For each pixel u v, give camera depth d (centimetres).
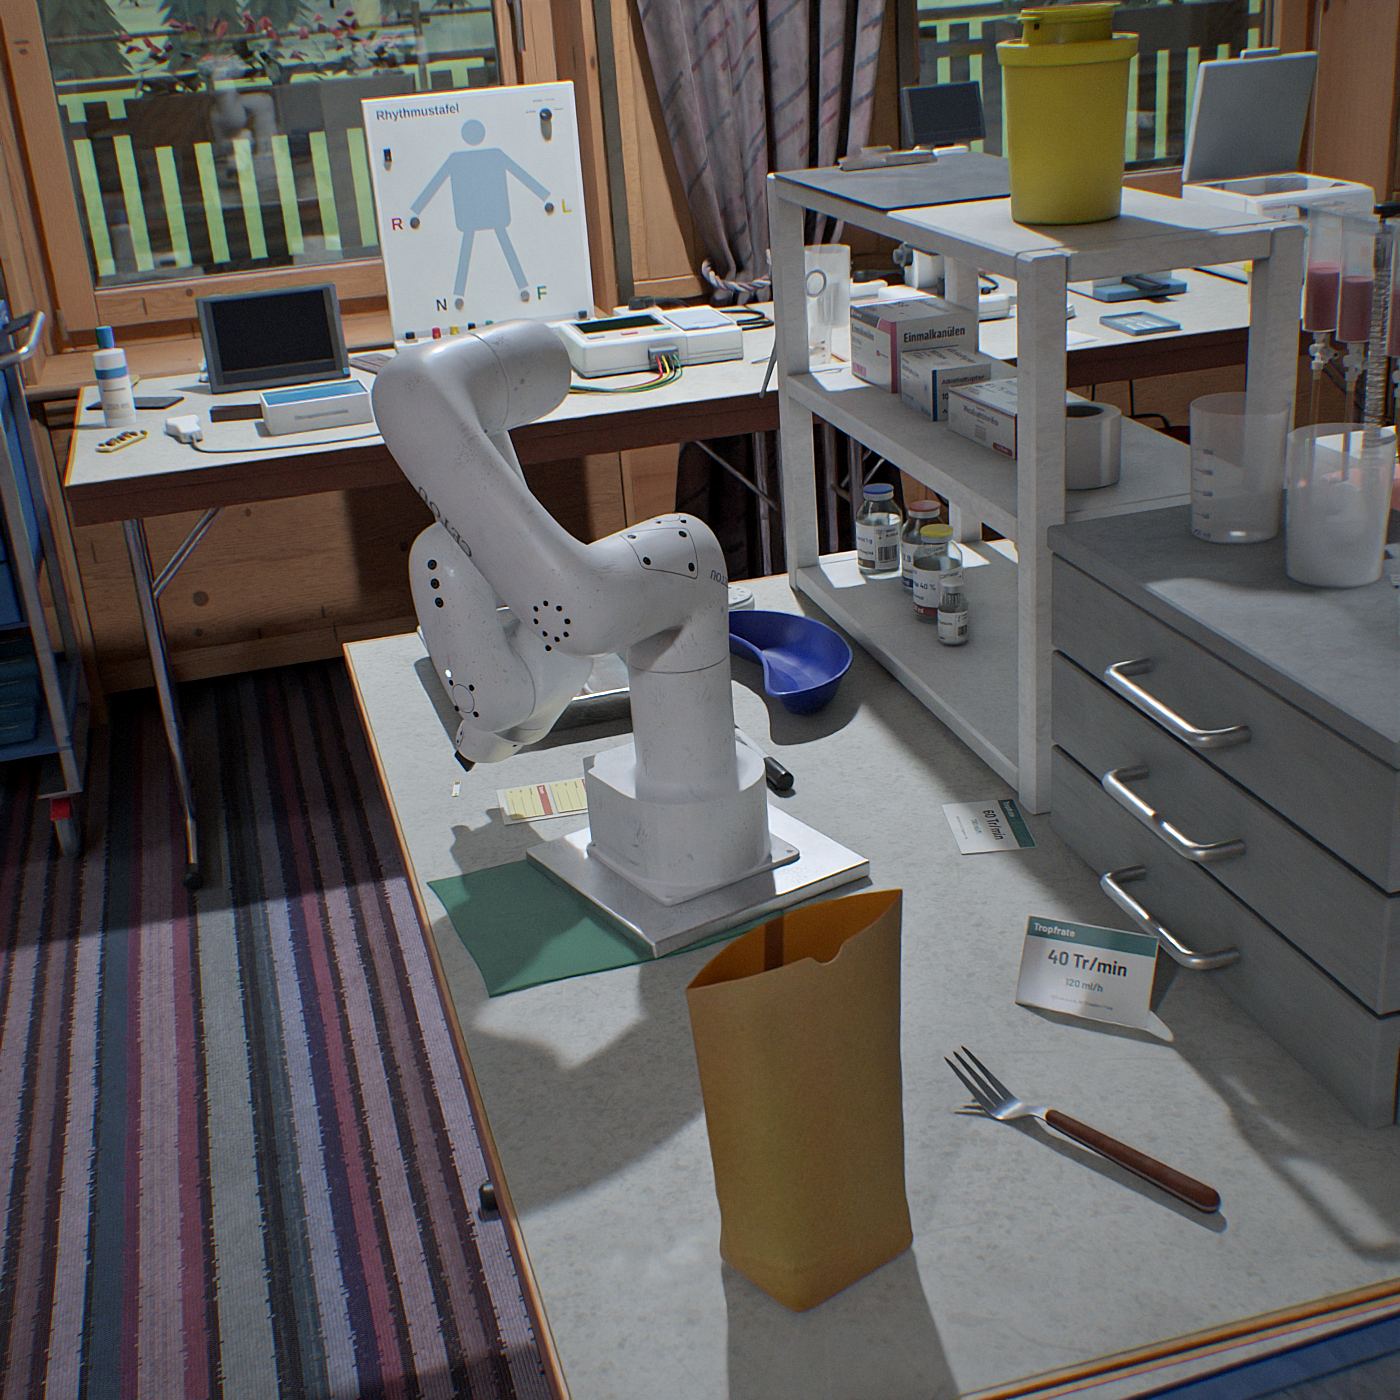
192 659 388.7
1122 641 130.9
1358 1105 110.8
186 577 383.2
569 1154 116.2
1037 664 149.4
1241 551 130.8
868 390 192.2
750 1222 99.3
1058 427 142.3
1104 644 133.8
